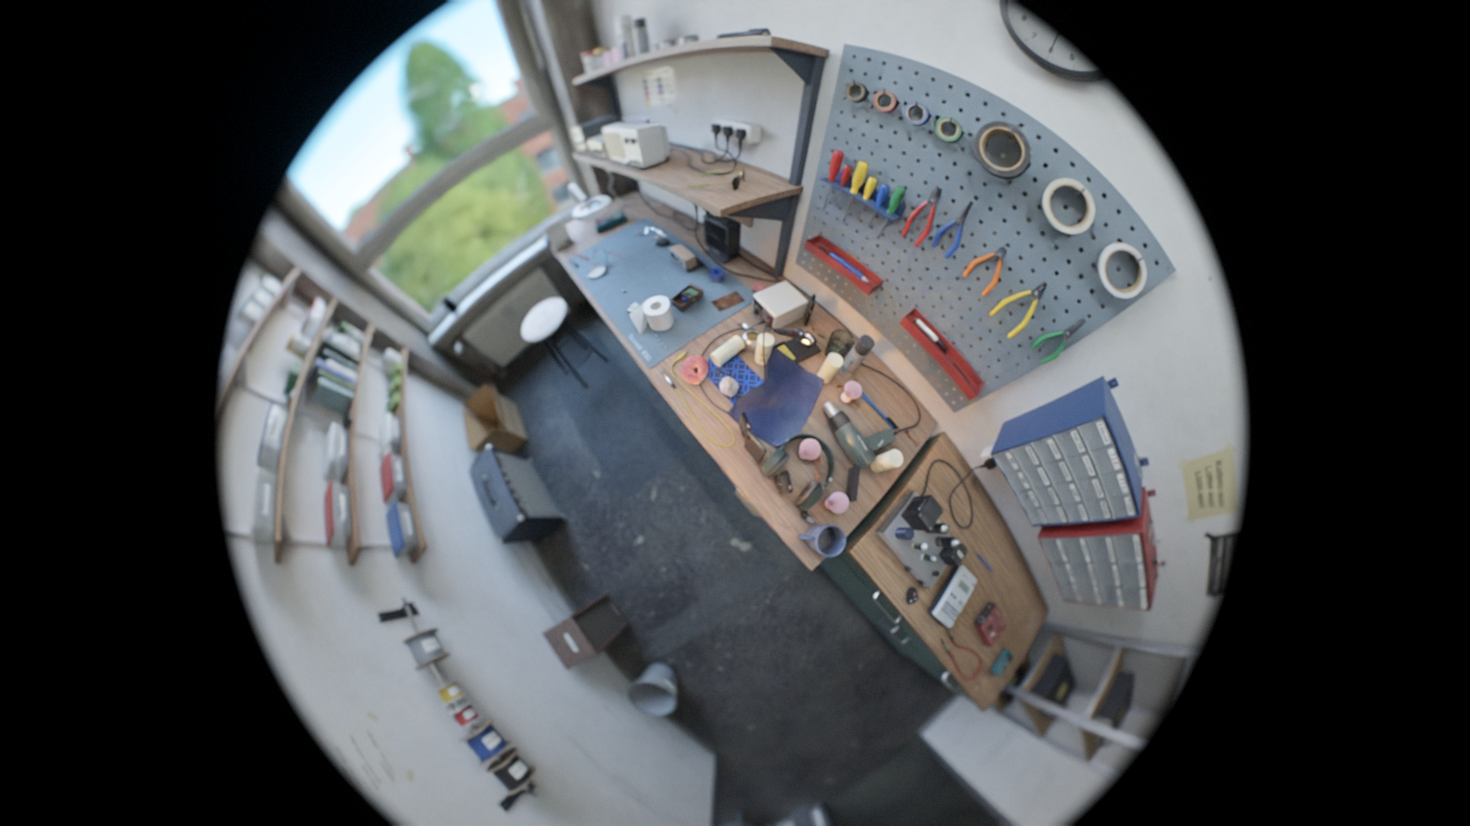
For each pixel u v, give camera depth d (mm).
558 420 1722
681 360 837
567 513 1534
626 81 515
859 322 839
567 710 677
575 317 2006
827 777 908
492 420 1654
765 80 334
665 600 1396
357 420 476
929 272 489
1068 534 337
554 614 1138
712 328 876
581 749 536
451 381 1311
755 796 859
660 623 1350
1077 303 209
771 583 1436
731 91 414
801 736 1076
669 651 1294
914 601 605
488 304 1365
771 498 714
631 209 1157
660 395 1779
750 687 1221
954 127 191
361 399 520
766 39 151
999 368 468
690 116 581
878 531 668
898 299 625
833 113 326
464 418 1334
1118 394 192
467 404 1379
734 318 890
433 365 1109
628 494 1578
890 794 736
